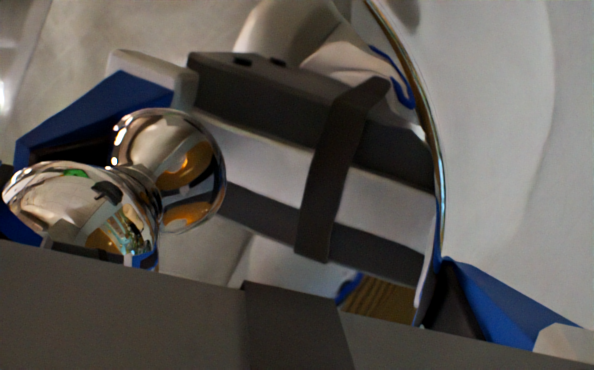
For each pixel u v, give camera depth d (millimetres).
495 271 289
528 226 283
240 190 160
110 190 139
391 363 97
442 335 106
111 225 137
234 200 161
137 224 140
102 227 137
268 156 158
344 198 158
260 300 100
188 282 102
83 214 136
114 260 137
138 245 139
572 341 122
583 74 267
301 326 96
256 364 85
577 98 270
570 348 120
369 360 97
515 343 136
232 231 162
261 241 162
